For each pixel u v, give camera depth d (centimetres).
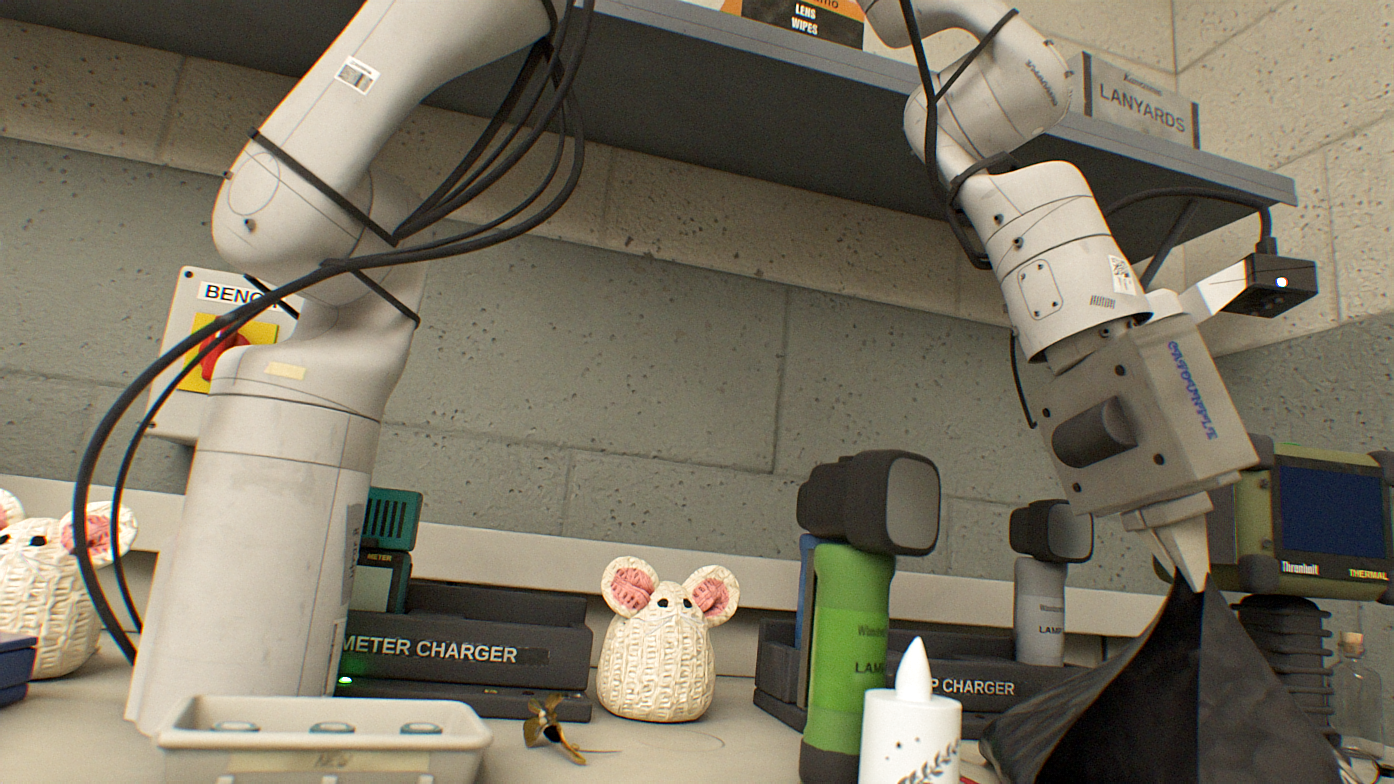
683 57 70.0
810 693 40.9
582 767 40.8
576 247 84.6
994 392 95.5
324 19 69.1
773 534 84.7
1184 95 111.9
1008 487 93.6
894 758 34.6
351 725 36.1
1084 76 79.2
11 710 38.4
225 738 30.3
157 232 73.5
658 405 83.8
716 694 67.4
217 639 37.7
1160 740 41.7
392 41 41.5
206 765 30.2
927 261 96.2
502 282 81.6
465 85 77.6
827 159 85.1
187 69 77.0
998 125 48.7
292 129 41.7
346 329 46.5
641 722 53.2
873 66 69.7
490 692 50.8
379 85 41.4
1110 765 42.7
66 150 72.7
